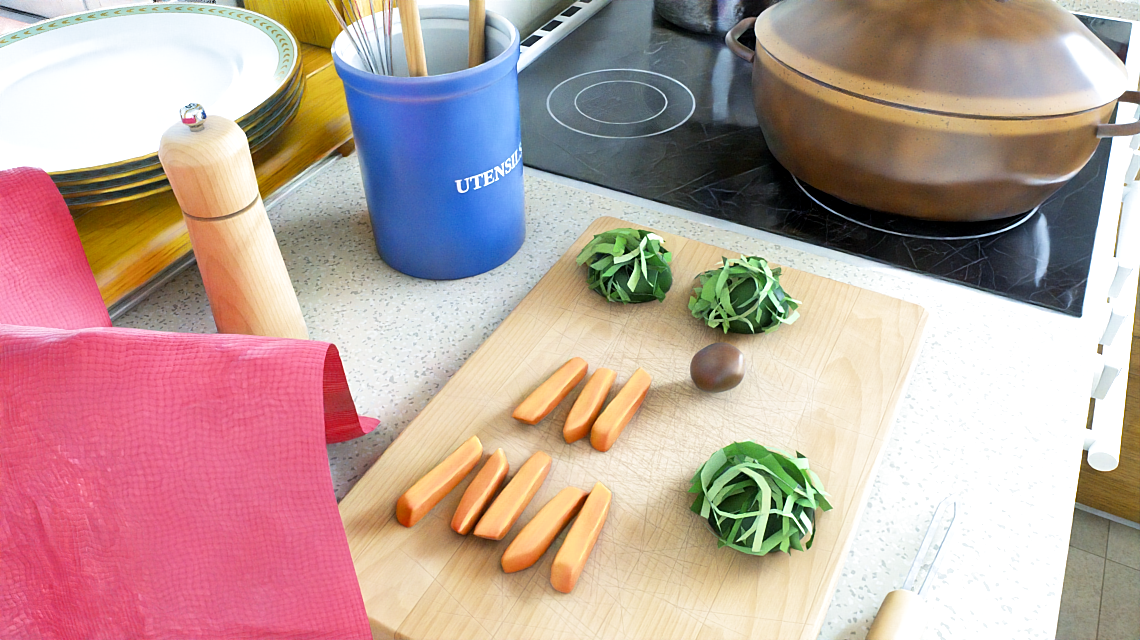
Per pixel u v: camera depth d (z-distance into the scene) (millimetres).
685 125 838
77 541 351
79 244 512
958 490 503
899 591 433
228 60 682
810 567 441
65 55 692
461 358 594
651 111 860
